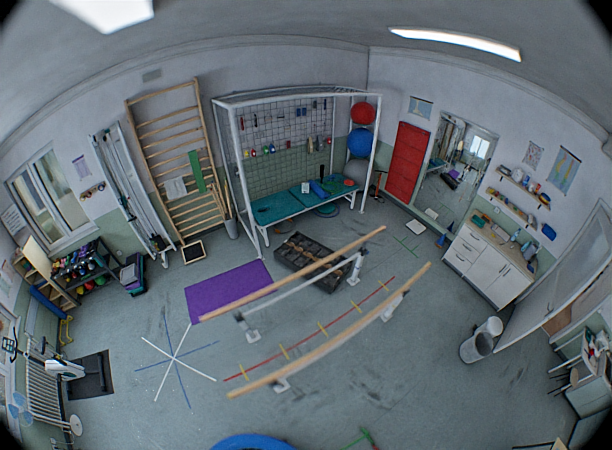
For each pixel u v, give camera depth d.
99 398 1.005
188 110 1.986
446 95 2.067
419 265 2.705
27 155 0.806
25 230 1.069
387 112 3.110
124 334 1.800
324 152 3.655
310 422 1.330
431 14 0.668
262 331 2.088
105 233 2.146
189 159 2.350
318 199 3.090
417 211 3.404
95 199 1.837
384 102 3.059
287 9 0.980
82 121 1.253
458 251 2.388
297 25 1.490
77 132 1.270
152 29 0.736
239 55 1.943
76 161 1.425
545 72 0.482
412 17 0.830
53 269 1.454
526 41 0.334
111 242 2.272
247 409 1.412
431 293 2.340
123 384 1.295
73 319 1.689
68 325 1.575
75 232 1.828
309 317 2.224
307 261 2.659
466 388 1.302
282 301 2.384
